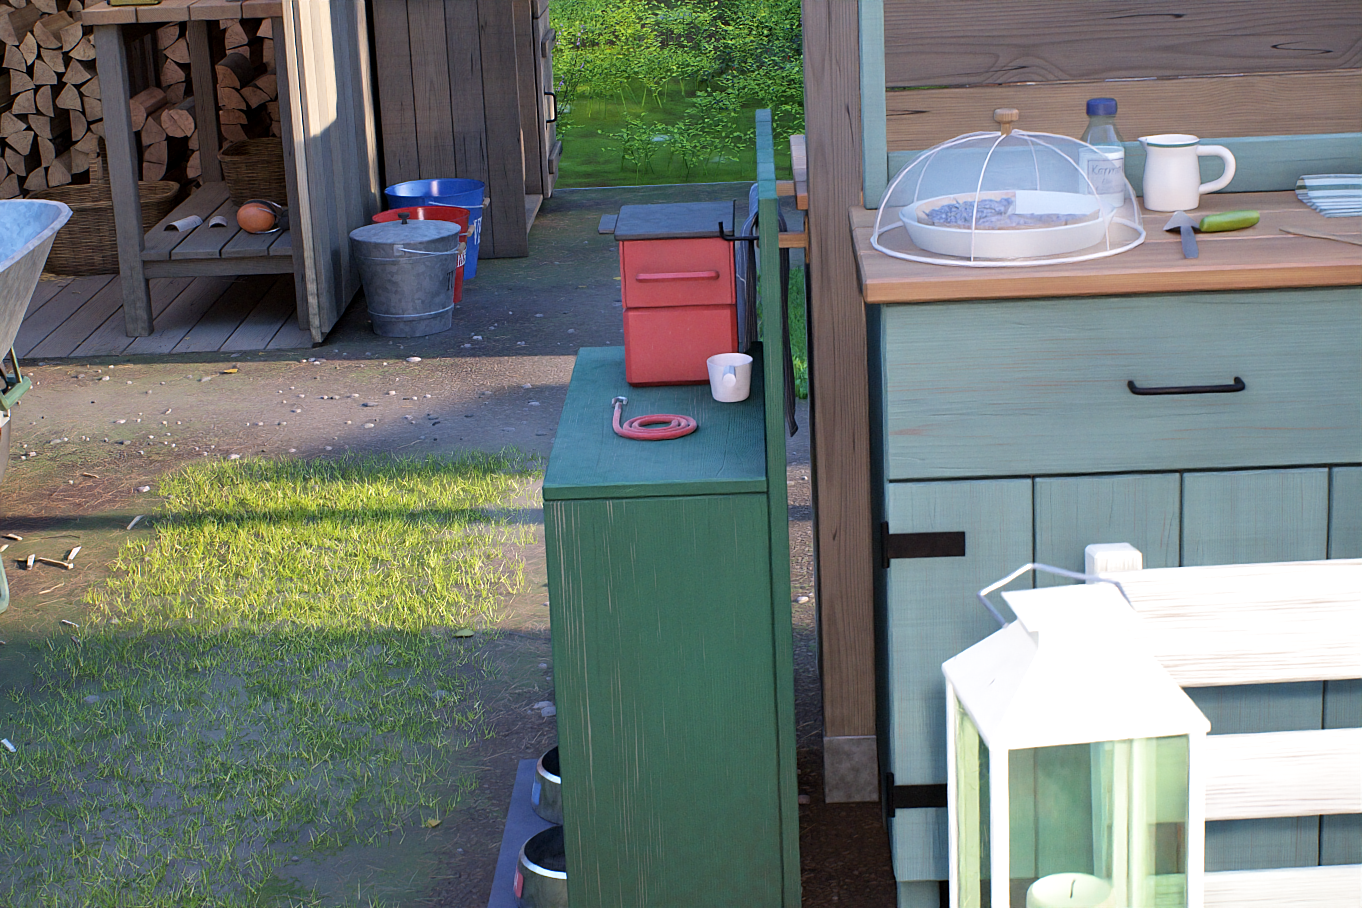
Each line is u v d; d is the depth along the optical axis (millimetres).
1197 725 1327
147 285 6574
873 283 2814
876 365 3023
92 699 4055
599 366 3478
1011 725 1322
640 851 3067
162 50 8109
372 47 7262
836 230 3312
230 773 3747
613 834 3062
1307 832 2998
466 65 7191
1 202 4945
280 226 6672
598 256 7314
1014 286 2811
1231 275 2800
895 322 2838
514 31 7172
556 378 5953
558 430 3169
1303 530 2893
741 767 3033
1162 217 3080
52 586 4631
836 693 3495
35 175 7703
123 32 6556
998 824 1332
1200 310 2825
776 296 2869
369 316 6691
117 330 6658
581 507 2946
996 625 2936
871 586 3498
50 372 6245
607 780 3042
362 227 6515
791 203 7979
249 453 5444
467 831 3509
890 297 2818
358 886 3356
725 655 2993
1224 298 2820
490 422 5599
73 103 7631
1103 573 1786
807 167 3292
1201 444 2868
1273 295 2817
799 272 6919
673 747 3028
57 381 6152
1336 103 3293
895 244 2997
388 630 4317
